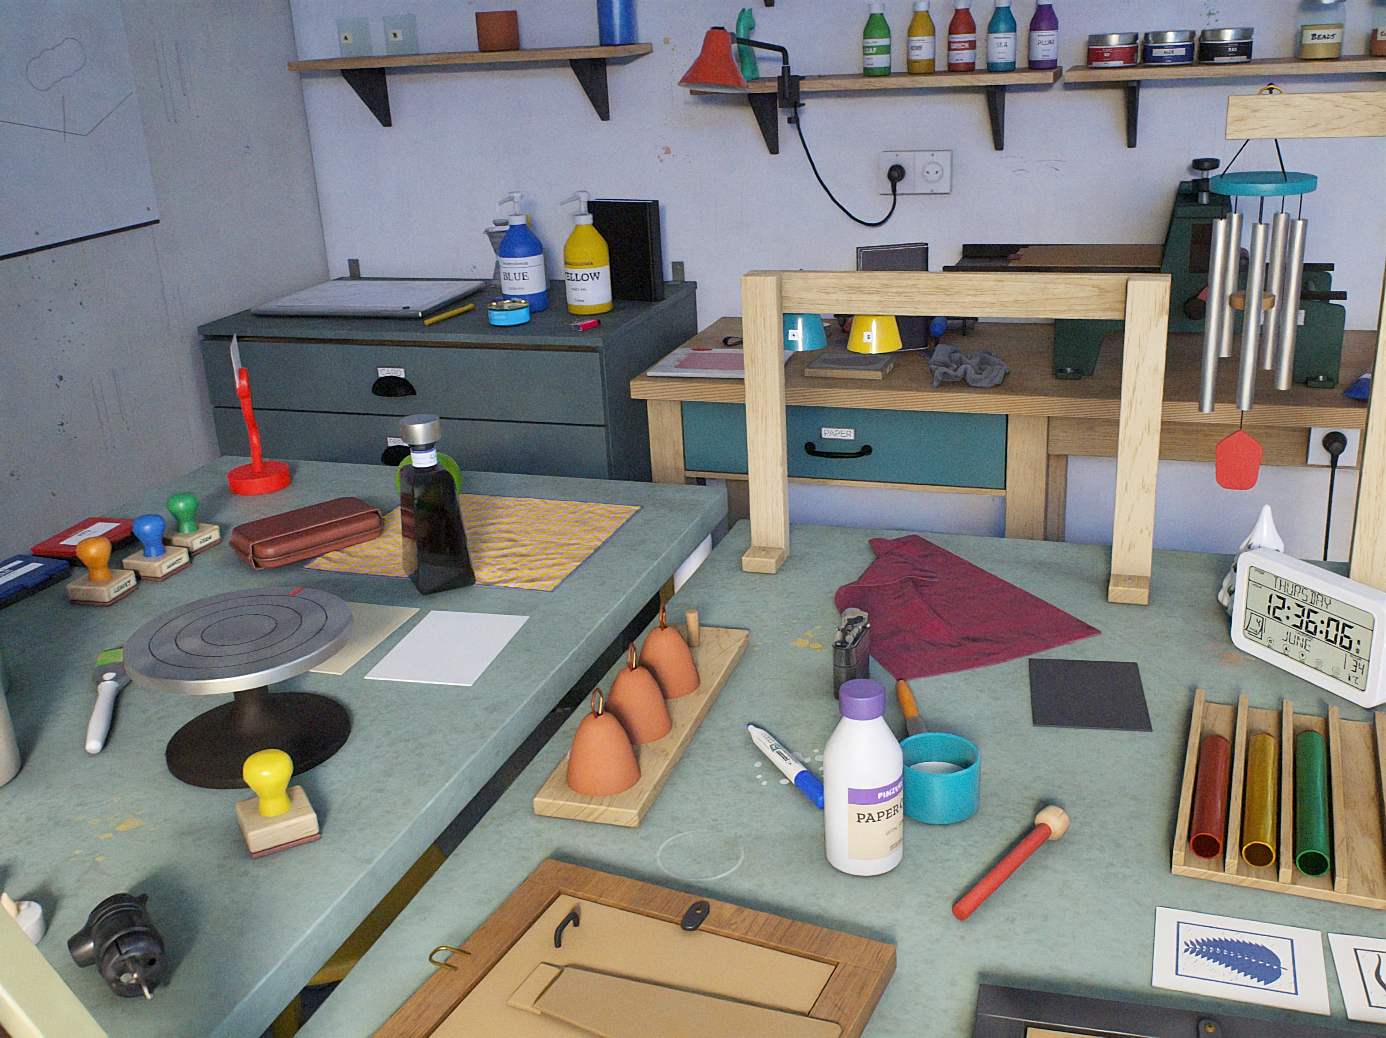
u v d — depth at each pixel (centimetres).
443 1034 85.5
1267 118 128.8
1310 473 286.1
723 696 128.8
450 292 306.6
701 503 165.7
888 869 101.2
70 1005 64.0
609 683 132.5
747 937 92.3
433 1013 86.8
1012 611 142.7
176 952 90.0
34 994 62.0
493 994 88.7
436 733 115.8
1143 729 118.7
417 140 326.3
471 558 152.4
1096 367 256.9
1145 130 273.6
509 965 91.3
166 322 292.9
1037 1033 82.8
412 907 100.7
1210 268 140.5
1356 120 126.5
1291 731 113.6
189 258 298.3
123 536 160.1
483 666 126.8
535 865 104.9
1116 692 125.1
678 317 306.5
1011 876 100.4
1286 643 127.1
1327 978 88.5
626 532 157.9
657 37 299.0
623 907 96.5
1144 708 122.1
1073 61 273.5
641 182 311.7
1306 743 110.1
